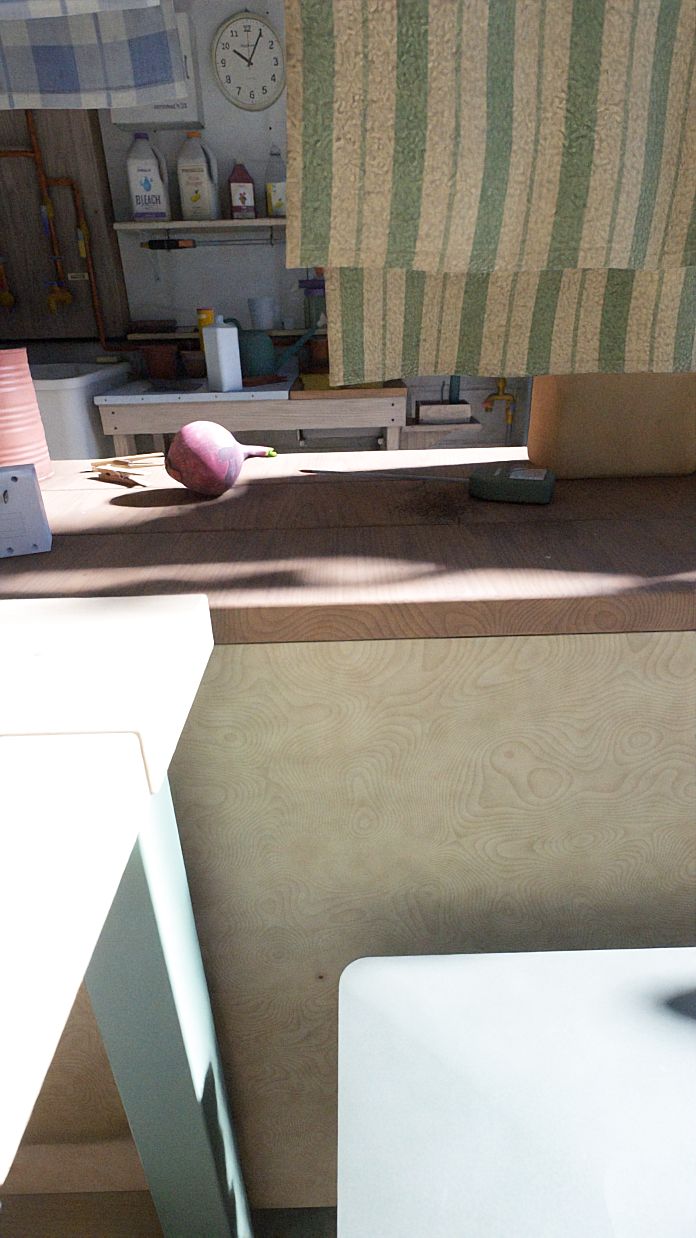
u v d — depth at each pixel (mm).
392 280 440
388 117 352
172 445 617
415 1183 353
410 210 372
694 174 381
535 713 452
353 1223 346
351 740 460
